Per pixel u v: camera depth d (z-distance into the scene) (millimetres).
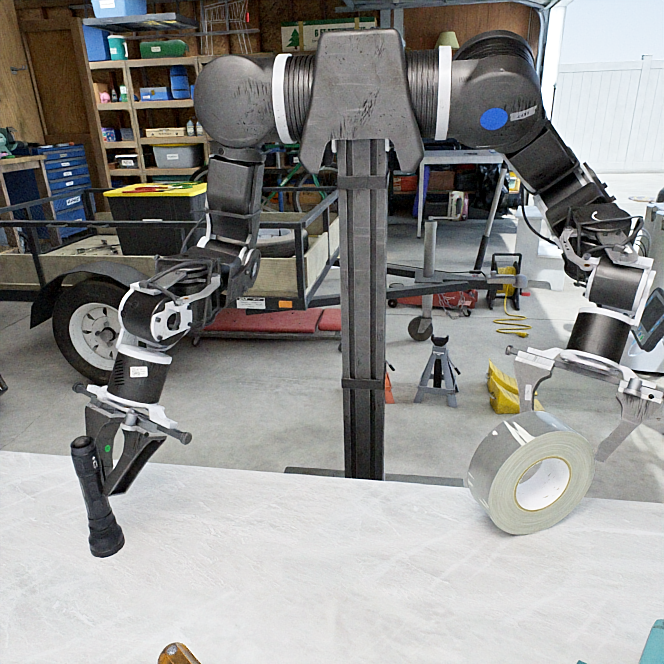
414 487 665
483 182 5742
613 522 599
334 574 543
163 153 6645
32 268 2434
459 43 6013
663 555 553
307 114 612
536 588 520
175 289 614
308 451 1937
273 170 4812
